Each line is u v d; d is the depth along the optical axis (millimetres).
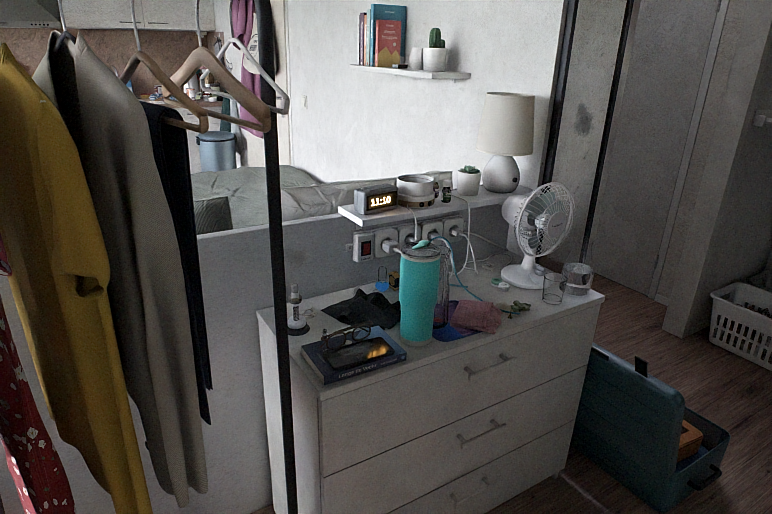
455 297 1477
